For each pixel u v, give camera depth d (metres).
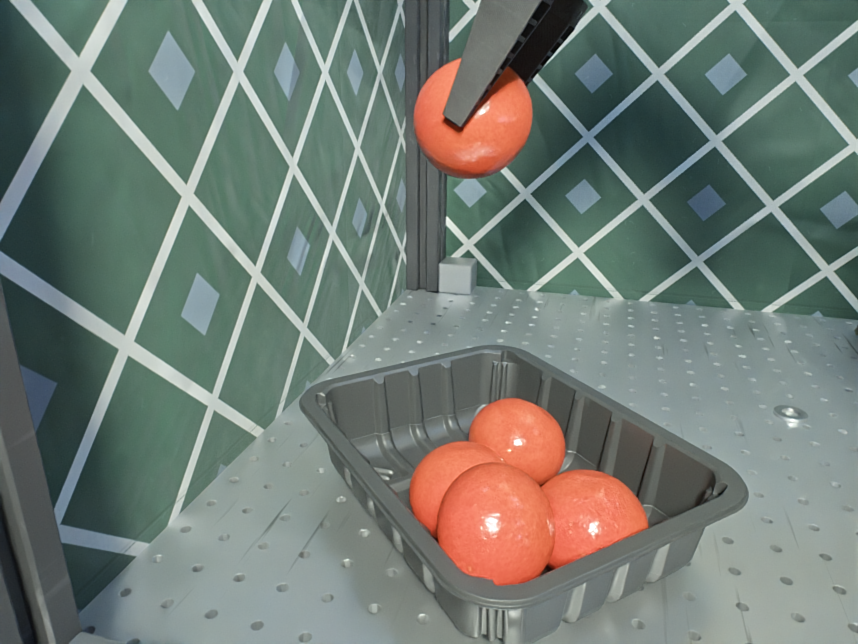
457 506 0.290
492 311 0.727
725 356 0.612
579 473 0.338
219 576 0.342
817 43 0.632
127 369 0.334
